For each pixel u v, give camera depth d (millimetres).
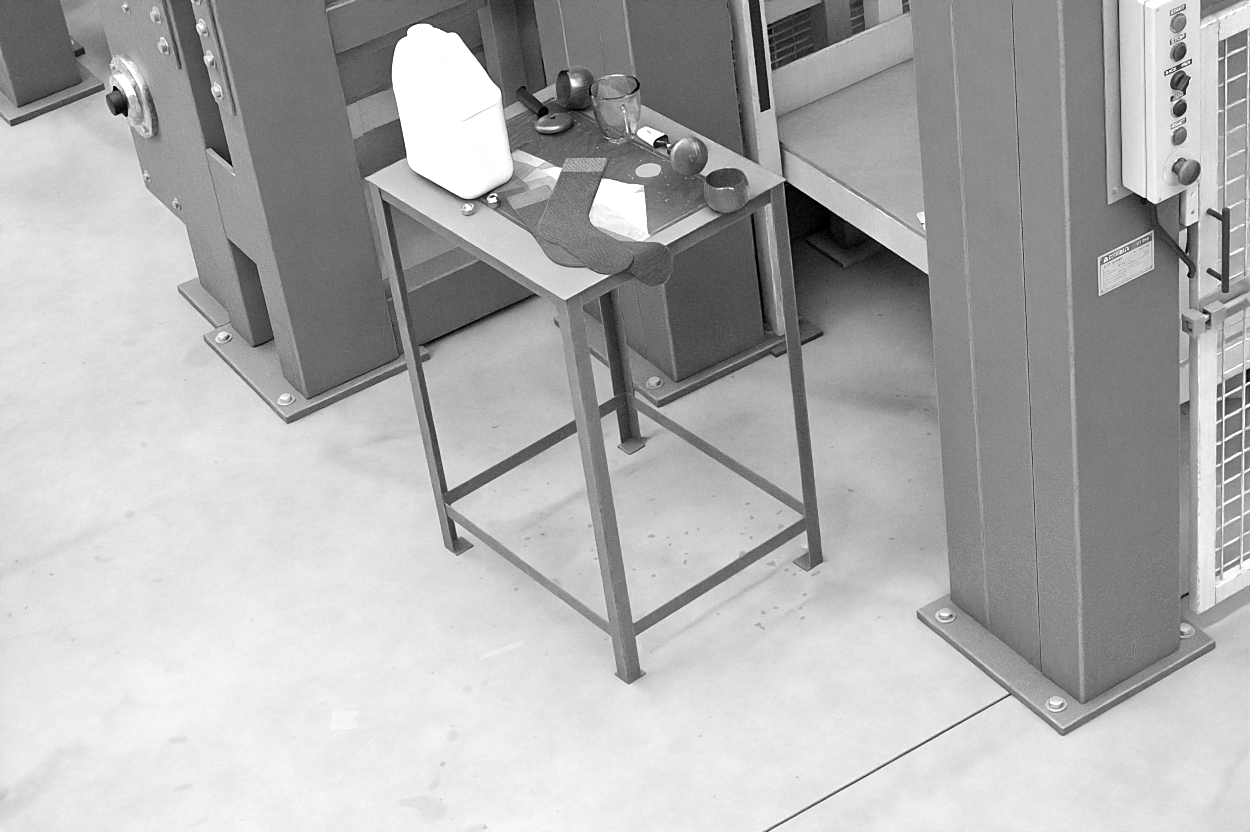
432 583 5048
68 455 5530
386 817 4559
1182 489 4994
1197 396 4338
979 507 4560
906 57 5489
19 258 6185
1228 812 4325
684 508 5135
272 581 5113
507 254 4396
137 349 5816
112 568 5207
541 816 4515
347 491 5312
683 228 4393
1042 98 3896
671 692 4722
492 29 5614
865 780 4488
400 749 4691
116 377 5739
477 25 5748
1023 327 4202
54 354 5842
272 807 4613
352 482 5333
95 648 5017
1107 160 3954
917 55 4138
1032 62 3880
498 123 4492
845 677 4697
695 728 4641
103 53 6960
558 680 4785
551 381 5526
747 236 5353
